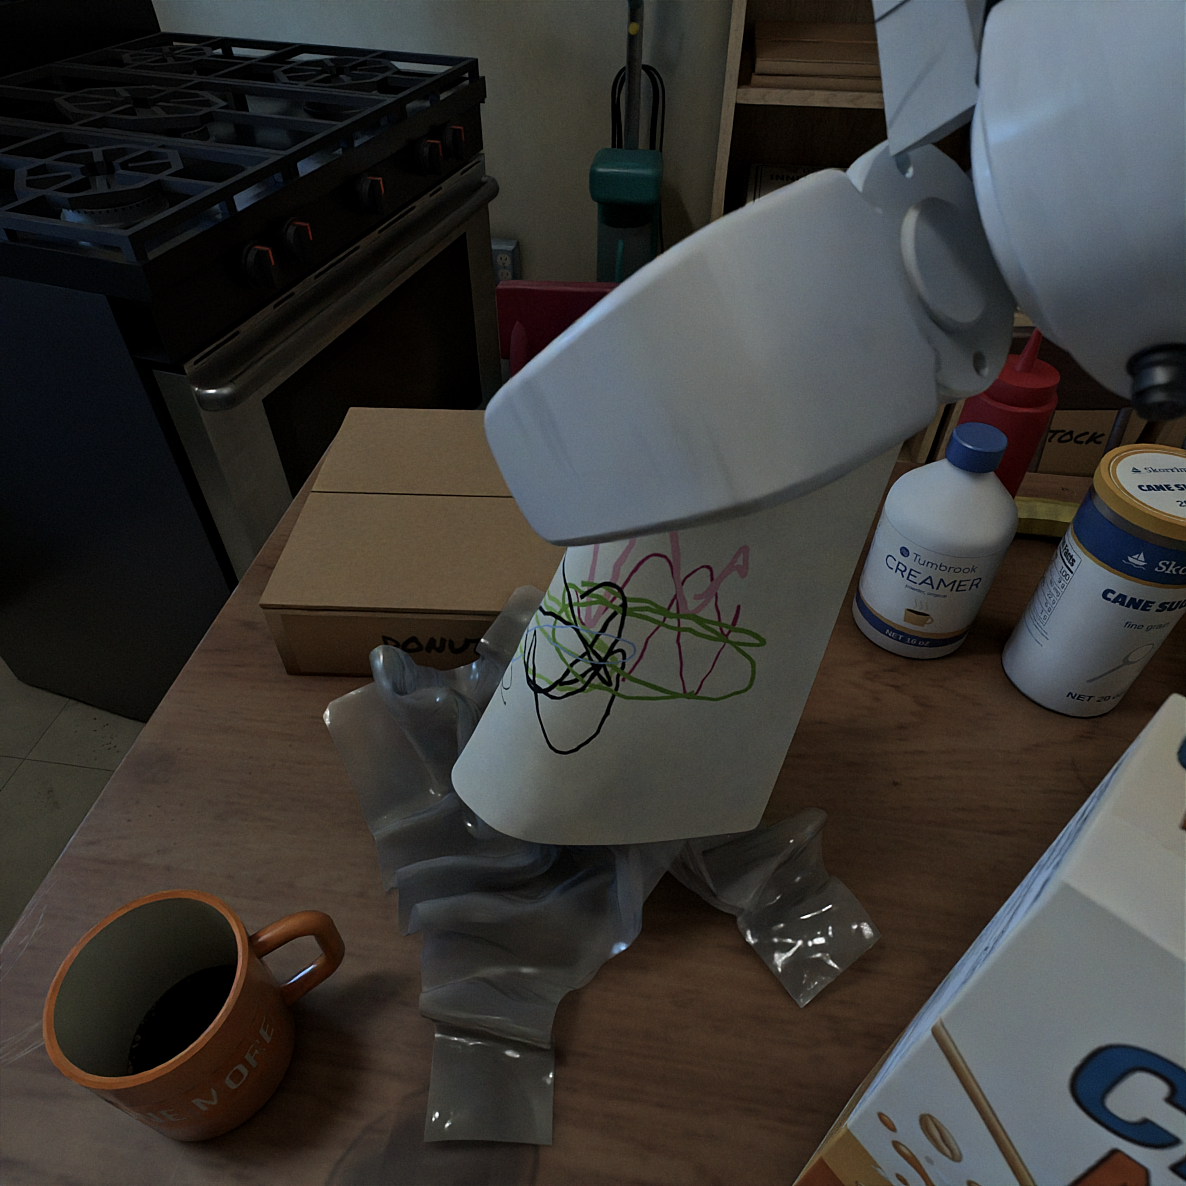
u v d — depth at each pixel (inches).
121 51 50.33
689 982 16.98
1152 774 6.61
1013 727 21.66
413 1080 15.68
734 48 53.58
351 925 17.84
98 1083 12.29
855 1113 10.72
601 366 6.04
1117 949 5.95
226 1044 13.25
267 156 35.53
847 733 21.51
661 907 18.13
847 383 6.16
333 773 20.62
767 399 5.77
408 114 43.68
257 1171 14.64
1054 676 21.31
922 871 18.75
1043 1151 7.92
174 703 22.21
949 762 20.87
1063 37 5.07
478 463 25.36
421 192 47.31
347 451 25.82
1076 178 5.12
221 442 35.96
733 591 12.63
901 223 7.33
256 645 23.73
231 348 35.20
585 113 71.65
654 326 5.71
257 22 70.50
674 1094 15.51
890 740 21.35
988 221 6.05
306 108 46.96
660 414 5.92
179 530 40.04
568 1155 14.82
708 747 14.31
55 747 56.55
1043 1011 6.89
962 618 22.25
